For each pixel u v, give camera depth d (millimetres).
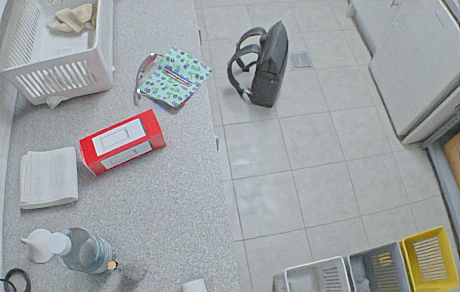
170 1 1106
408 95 1712
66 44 1012
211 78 2064
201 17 2299
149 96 892
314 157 1851
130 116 901
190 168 841
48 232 744
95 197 798
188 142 872
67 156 800
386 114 1994
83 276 710
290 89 2046
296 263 1595
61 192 759
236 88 1980
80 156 844
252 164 1823
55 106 893
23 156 803
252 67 2111
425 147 1856
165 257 742
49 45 1011
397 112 1850
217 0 2384
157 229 770
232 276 728
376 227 1679
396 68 1786
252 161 1831
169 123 895
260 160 1835
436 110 1534
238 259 1599
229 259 745
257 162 1829
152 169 836
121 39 1024
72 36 1028
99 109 908
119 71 967
